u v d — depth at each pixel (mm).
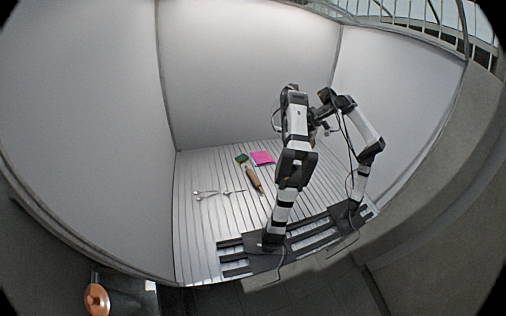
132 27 310
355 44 708
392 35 430
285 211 453
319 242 616
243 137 1205
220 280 504
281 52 833
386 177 717
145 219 411
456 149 315
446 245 331
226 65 816
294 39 784
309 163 359
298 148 366
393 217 783
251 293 977
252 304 901
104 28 175
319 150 1220
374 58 619
